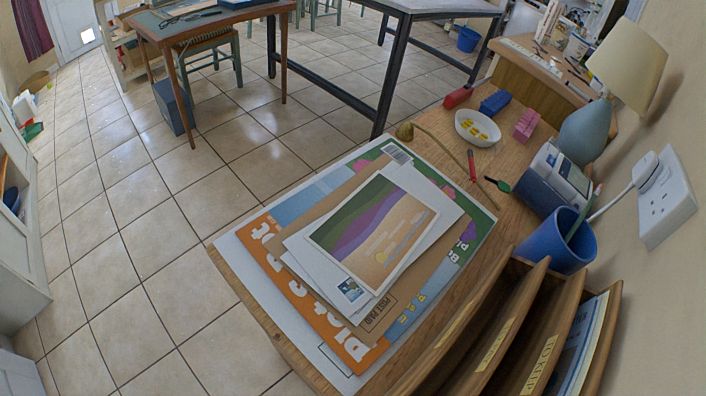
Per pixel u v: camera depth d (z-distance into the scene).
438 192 0.384
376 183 0.379
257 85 1.927
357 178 0.390
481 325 0.287
